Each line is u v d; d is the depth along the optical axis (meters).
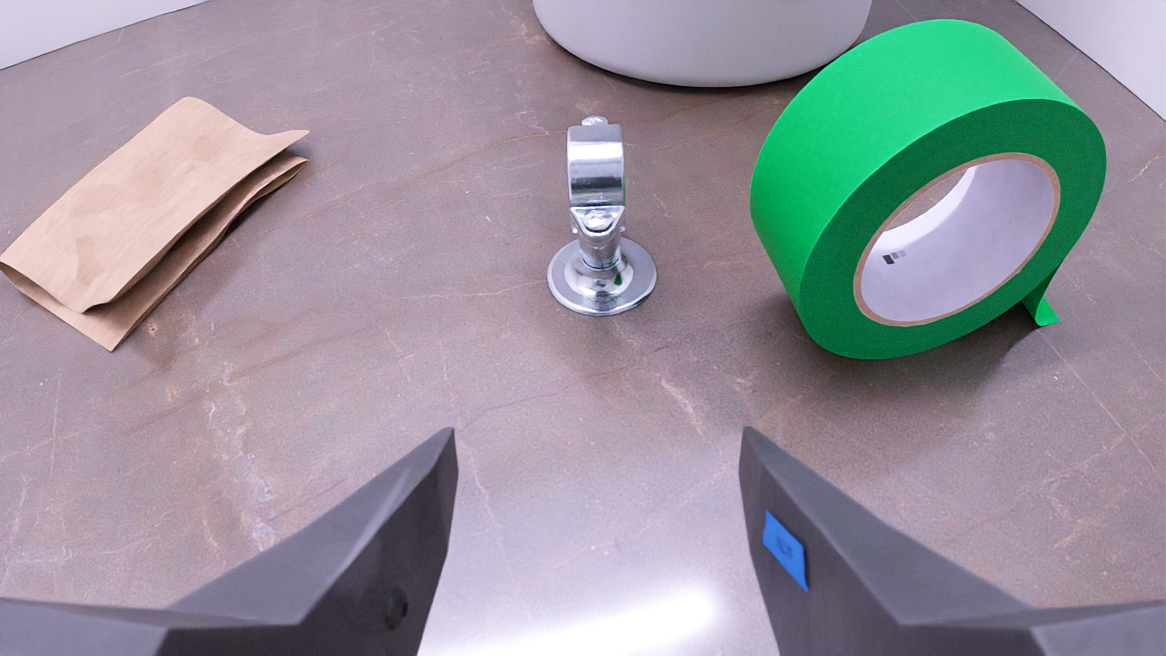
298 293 0.324
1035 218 0.243
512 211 0.351
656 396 0.278
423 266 0.330
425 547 0.106
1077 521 0.231
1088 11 0.421
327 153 0.392
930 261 0.281
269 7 0.529
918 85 0.202
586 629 0.222
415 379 0.289
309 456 0.268
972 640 0.056
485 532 0.246
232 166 0.358
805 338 0.292
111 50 0.514
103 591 0.232
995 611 0.068
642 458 0.261
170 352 0.305
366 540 0.086
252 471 0.265
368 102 0.423
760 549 0.110
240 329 0.312
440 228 0.346
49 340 0.314
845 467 0.253
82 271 0.334
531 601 0.229
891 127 0.201
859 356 0.276
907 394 0.271
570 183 0.259
